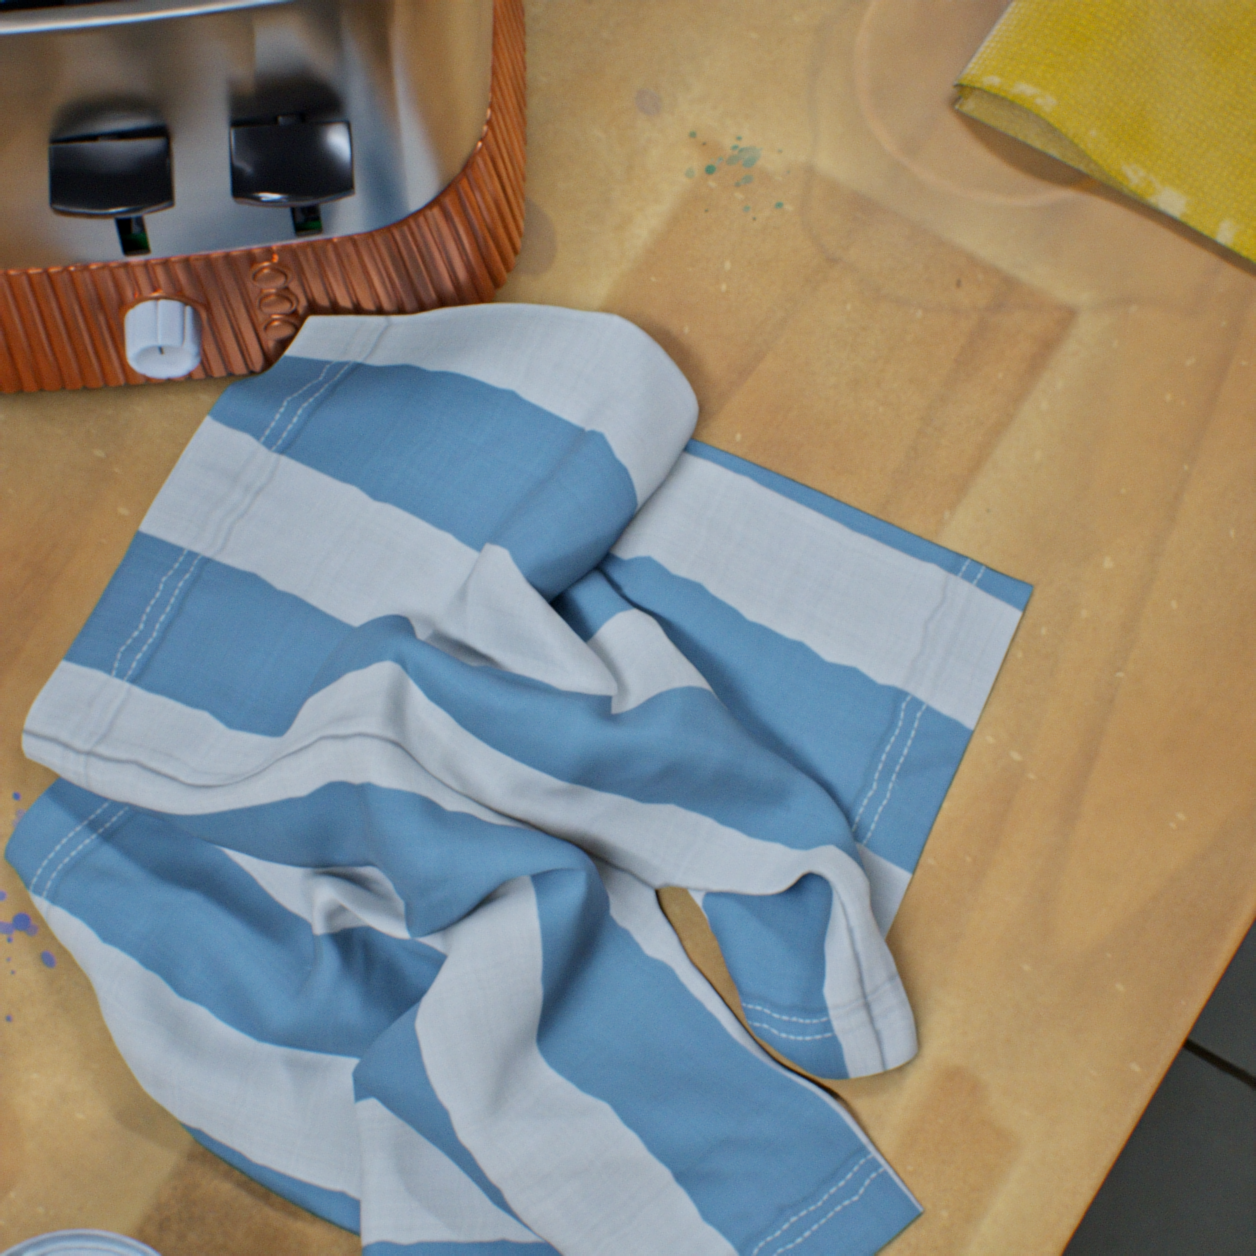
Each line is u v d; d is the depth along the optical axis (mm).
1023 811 916
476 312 926
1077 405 959
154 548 940
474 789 887
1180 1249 1728
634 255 977
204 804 880
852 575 938
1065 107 975
